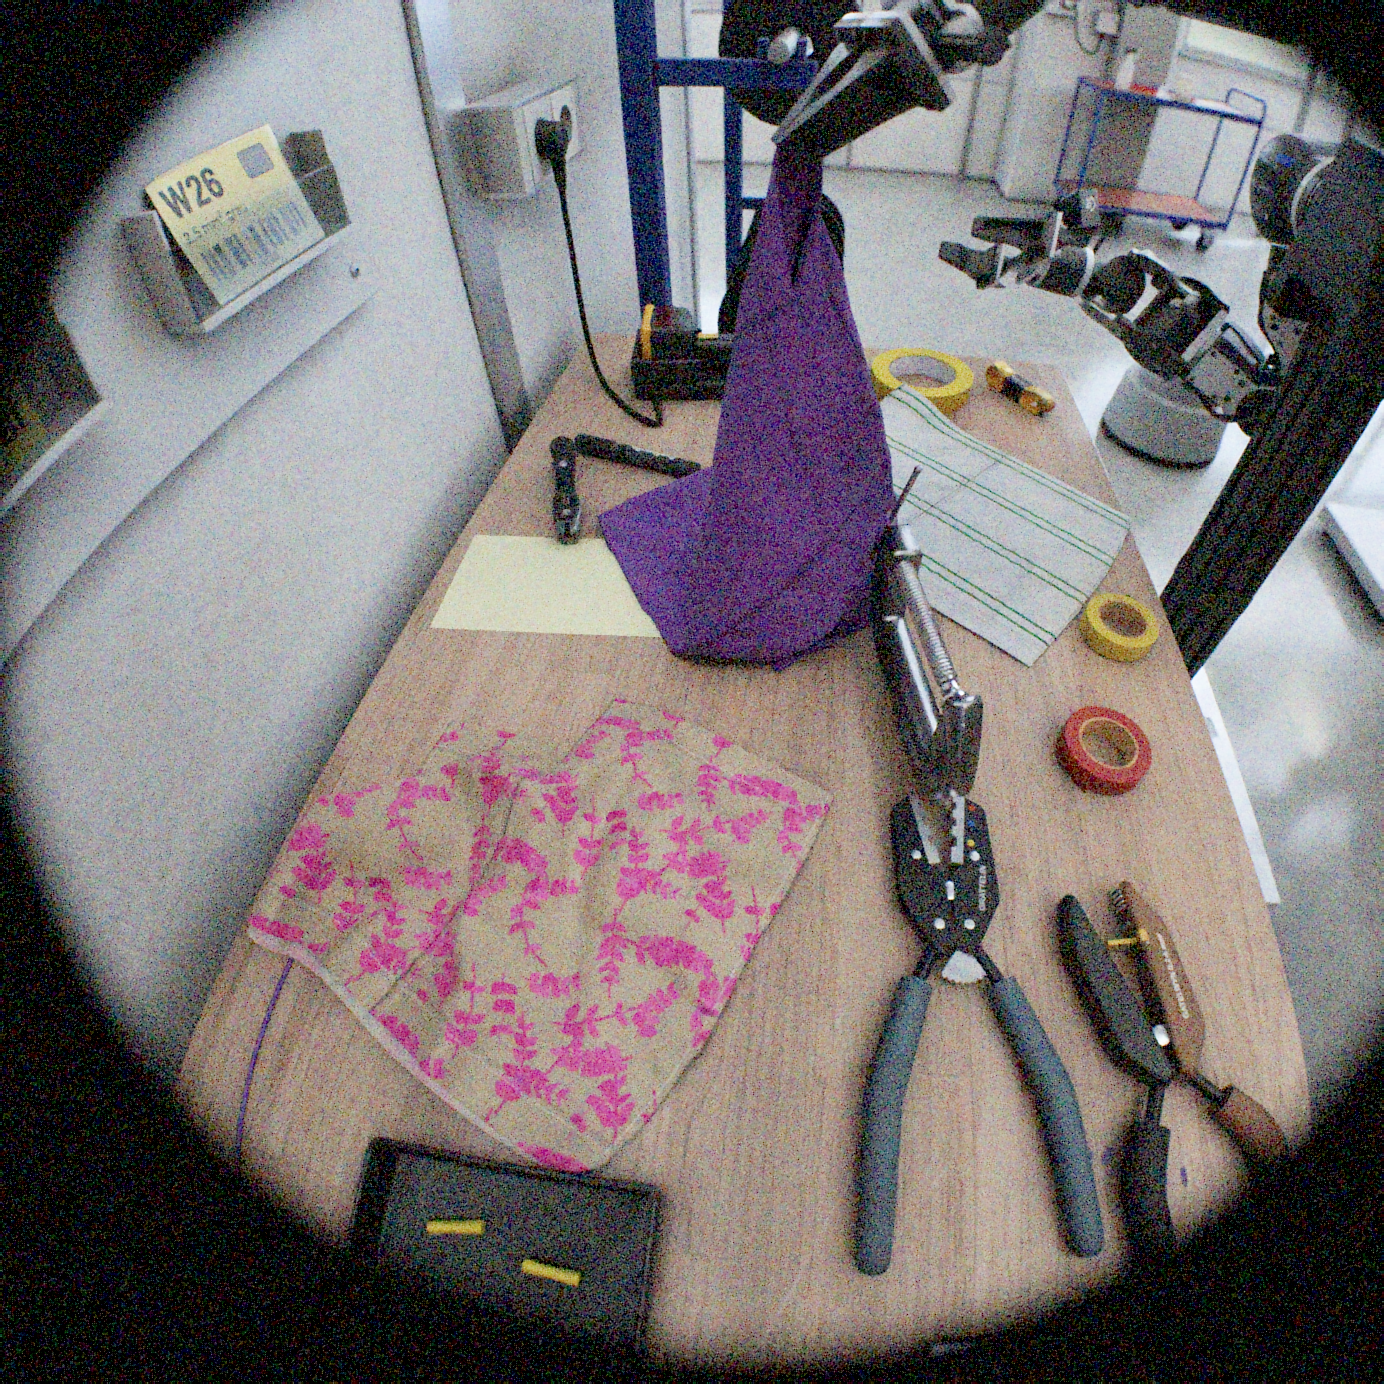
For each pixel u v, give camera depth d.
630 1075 0.330
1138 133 3.890
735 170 1.508
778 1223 0.287
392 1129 0.307
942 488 0.677
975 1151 0.308
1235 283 3.559
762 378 0.391
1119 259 0.706
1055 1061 0.321
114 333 0.277
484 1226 0.277
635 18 0.686
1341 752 1.457
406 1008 0.346
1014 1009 0.340
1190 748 0.472
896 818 0.419
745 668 0.520
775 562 0.448
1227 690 1.587
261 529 0.416
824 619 0.486
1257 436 0.601
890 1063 0.322
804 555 0.449
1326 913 1.197
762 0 0.793
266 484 0.416
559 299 0.877
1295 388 0.545
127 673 0.322
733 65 0.720
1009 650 0.531
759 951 0.379
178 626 0.355
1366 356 0.438
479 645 0.532
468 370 0.665
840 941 0.383
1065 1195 0.281
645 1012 0.352
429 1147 0.278
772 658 0.507
